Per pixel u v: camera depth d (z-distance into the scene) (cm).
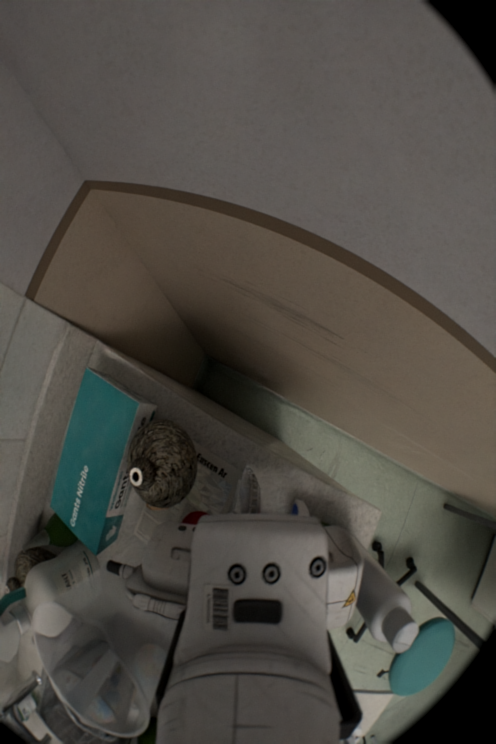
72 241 28.7
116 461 27.7
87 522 26.8
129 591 12.5
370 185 10.5
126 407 29.0
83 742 22.1
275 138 11.8
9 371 24.4
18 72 10.5
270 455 29.8
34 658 27.5
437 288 12.2
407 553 79.8
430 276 12.1
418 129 6.0
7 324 22.4
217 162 16.0
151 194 23.9
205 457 31.6
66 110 15.0
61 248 27.3
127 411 28.8
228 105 11.1
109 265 38.1
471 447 26.0
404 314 17.3
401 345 21.2
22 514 29.6
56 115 15.8
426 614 63.9
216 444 31.7
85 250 31.7
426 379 22.4
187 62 9.3
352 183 11.3
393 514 88.1
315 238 17.6
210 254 30.1
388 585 12.9
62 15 6.4
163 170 19.5
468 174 5.4
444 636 29.2
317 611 6.1
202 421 32.7
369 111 7.1
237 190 17.8
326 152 10.7
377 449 88.6
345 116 8.1
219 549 7.8
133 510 32.0
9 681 23.0
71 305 32.9
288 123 10.4
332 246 17.1
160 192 22.9
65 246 27.9
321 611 6.1
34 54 9.0
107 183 25.1
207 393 124.6
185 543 16.8
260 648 5.8
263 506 28.5
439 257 10.3
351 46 5.1
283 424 112.9
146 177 21.4
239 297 37.5
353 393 45.2
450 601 59.7
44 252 24.9
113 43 8.7
